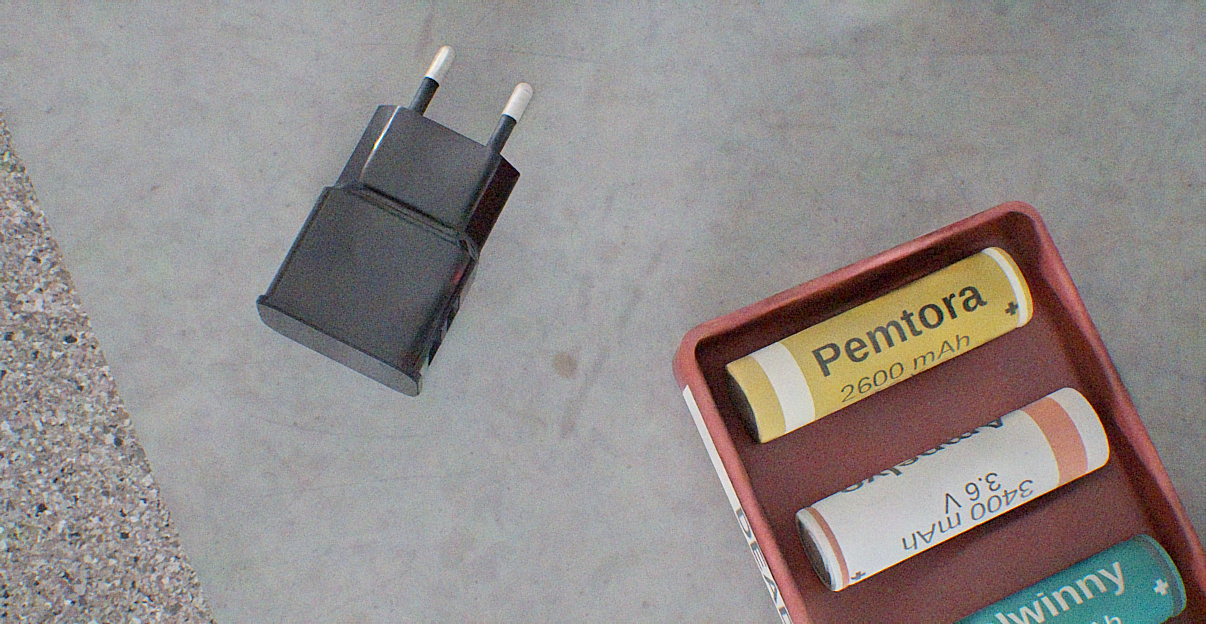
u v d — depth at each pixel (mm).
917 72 427
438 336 395
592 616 394
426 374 403
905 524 381
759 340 407
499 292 409
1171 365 415
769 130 422
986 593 397
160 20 418
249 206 409
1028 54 430
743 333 405
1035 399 408
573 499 399
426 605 392
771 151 421
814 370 387
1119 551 386
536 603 394
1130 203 423
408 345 382
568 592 395
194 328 402
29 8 417
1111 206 423
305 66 418
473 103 418
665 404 405
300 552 393
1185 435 412
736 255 414
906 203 420
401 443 400
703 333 391
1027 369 410
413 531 395
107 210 407
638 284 411
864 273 397
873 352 389
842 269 397
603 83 422
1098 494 404
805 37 428
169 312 403
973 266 397
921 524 382
